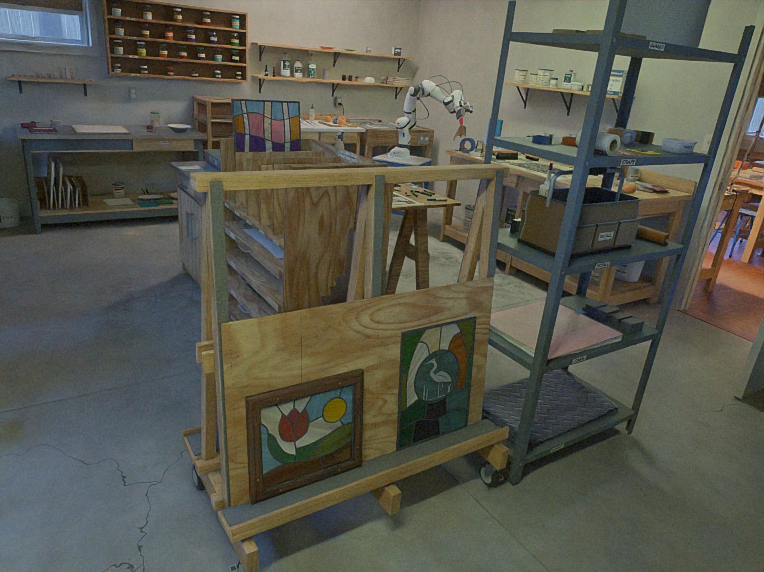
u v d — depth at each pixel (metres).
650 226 4.376
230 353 1.623
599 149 1.941
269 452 1.764
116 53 4.859
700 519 2.231
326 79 5.932
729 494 2.384
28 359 2.878
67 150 4.500
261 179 1.553
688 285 4.196
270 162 2.734
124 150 4.723
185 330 3.308
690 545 2.101
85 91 4.901
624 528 2.151
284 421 1.765
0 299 3.471
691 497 2.346
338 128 5.639
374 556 1.931
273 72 5.727
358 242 1.878
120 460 2.257
